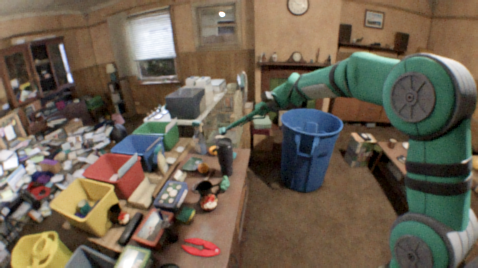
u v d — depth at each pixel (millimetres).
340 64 304
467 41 1697
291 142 1653
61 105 2555
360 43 2803
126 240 822
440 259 126
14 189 1242
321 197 1814
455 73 122
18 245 676
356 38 2866
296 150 1645
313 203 1750
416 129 167
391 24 2623
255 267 1210
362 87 257
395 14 2518
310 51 2797
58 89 2521
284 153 1847
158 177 1352
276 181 2062
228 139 985
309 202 1765
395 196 1716
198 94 1907
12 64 1606
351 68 267
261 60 2829
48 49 2143
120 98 3974
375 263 1127
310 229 1487
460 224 129
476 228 129
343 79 287
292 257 1269
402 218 193
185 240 671
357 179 2018
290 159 1771
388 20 2600
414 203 183
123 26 3004
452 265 114
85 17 2984
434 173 155
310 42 2726
